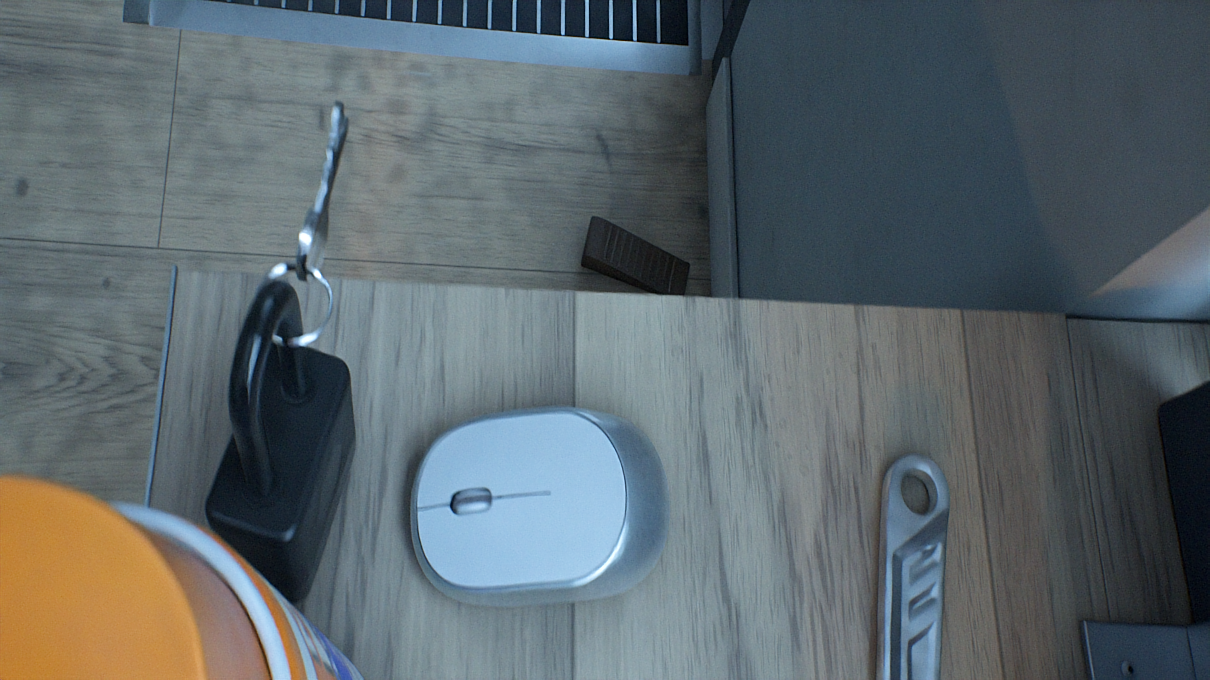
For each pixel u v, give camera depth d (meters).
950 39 0.601
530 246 1.151
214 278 0.430
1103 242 0.451
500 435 0.401
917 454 0.439
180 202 1.114
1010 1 0.537
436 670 0.400
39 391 1.046
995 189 0.543
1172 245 0.418
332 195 1.138
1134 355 0.473
